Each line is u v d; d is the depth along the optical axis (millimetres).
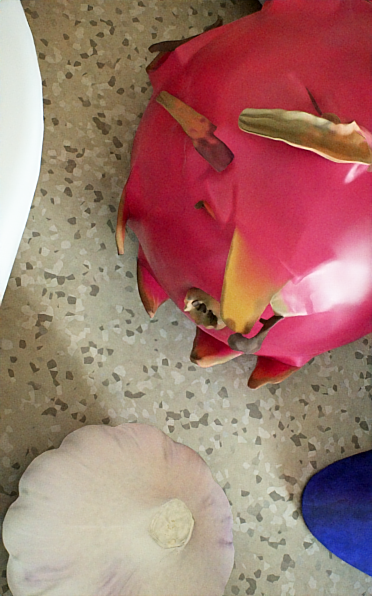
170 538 239
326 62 251
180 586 248
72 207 309
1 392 286
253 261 242
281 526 308
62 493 247
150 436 263
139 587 243
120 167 319
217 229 251
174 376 307
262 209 245
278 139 234
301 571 306
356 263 251
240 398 314
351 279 253
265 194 245
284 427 317
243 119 236
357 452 325
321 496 310
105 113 322
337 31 259
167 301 313
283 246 244
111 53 329
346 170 242
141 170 272
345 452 323
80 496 246
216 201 248
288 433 317
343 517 307
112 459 253
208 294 265
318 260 247
